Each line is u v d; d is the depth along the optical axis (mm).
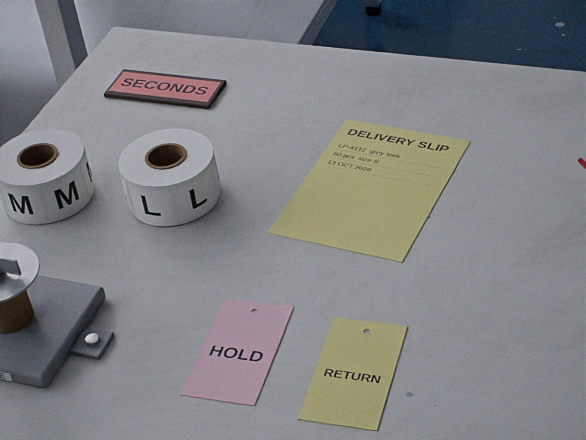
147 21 2333
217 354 791
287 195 913
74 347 807
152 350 802
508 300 800
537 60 2486
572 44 2517
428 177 909
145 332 816
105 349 807
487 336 777
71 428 758
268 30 2255
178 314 826
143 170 892
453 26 2625
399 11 2699
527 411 726
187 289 845
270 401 756
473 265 830
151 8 2370
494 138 937
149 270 865
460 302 804
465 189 894
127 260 876
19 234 914
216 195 911
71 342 807
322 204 899
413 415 734
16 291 781
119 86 1049
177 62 1077
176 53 1089
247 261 860
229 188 927
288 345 791
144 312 832
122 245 890
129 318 829
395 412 737
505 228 855
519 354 762
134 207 902
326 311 812
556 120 946
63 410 770
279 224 887
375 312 806
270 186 923
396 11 2701
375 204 891
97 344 807
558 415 721
